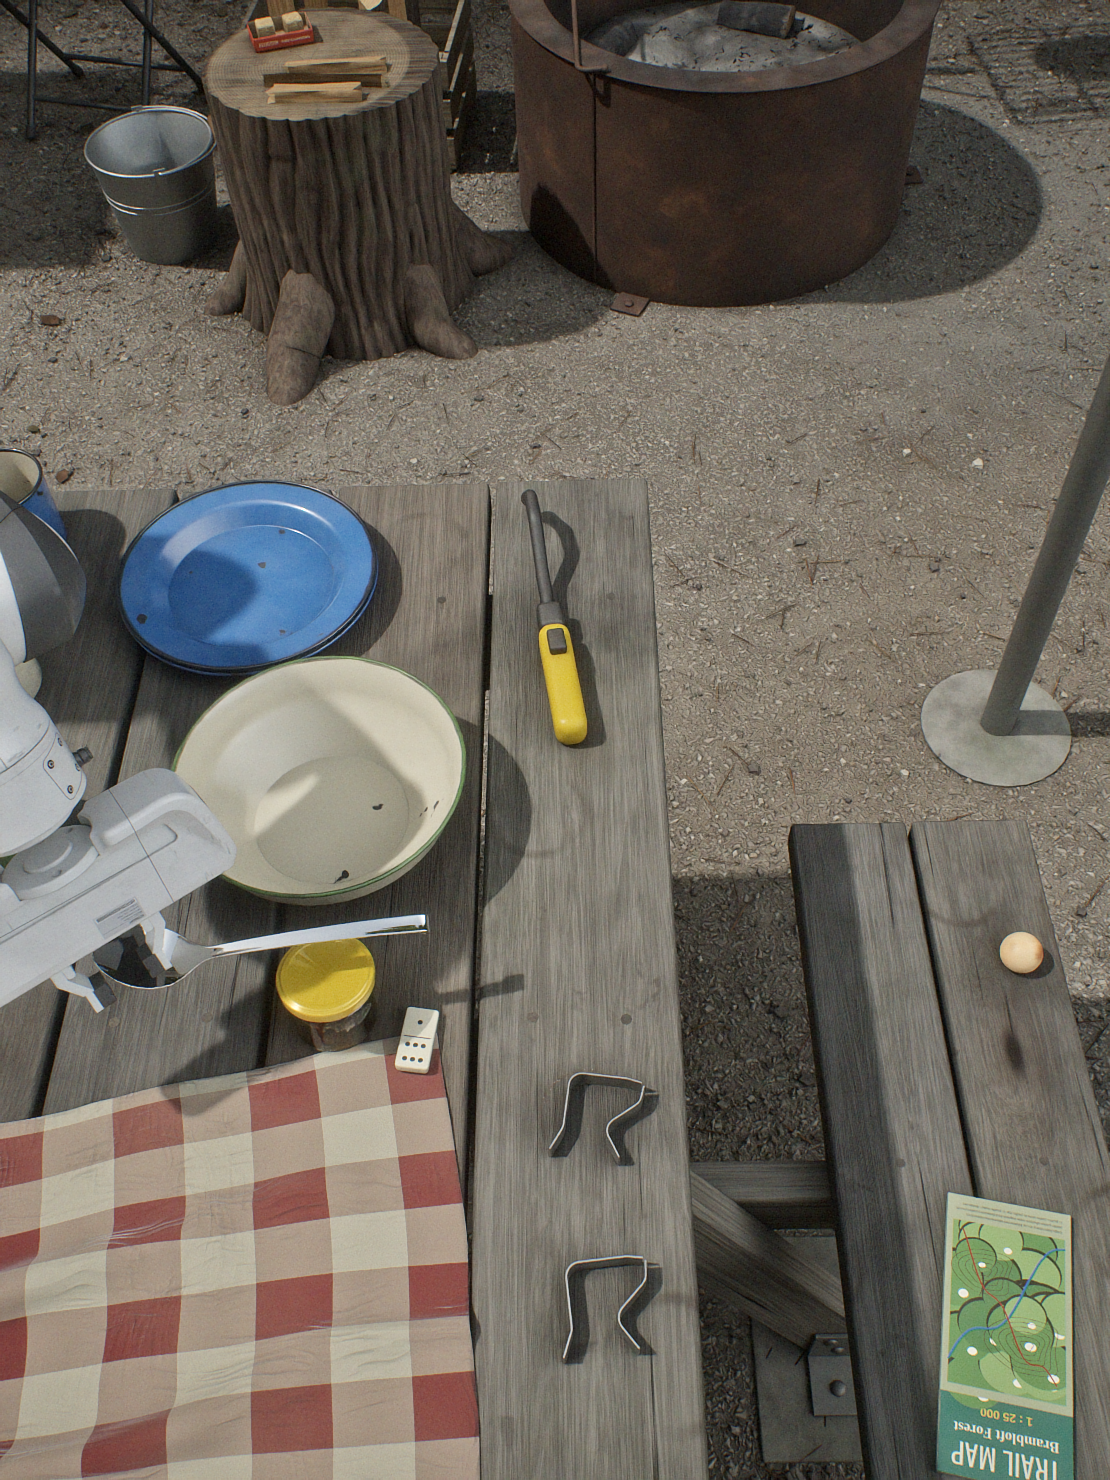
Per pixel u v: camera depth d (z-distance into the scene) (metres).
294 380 2.582
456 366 2.640
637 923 1.058
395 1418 0.855
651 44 2.874
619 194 2.592
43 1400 0.866
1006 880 1.429
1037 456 2.448
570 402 2.569
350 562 1.257
